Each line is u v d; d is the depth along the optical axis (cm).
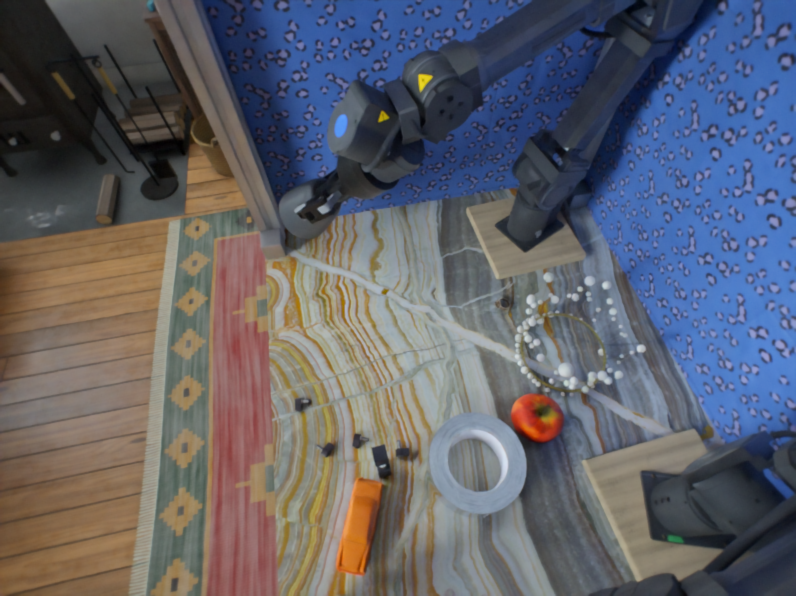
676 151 59.1
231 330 163.3
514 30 44.6
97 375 155.5
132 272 178.9
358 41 56.9
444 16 56.4
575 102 59.2
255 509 131.2
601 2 43.9
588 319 70.5
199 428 144.4
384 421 62.6
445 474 54.1
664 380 64.9
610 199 75.4
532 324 62.0
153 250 184.7
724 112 51.0
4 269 181.0
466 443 60.7
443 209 83.7
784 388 49.7
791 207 45.4
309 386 65.6
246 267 178.5
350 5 53.2
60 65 188.1
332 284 75.2
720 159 52.6
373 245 79.5
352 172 54.1
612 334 69.0
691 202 58.0
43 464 140.0
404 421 62.5
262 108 62.2
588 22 45.3
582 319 70.5
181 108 216.6
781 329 48.8
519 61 45.9
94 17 216.7
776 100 45.0
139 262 181.5
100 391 152.4
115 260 182.3
